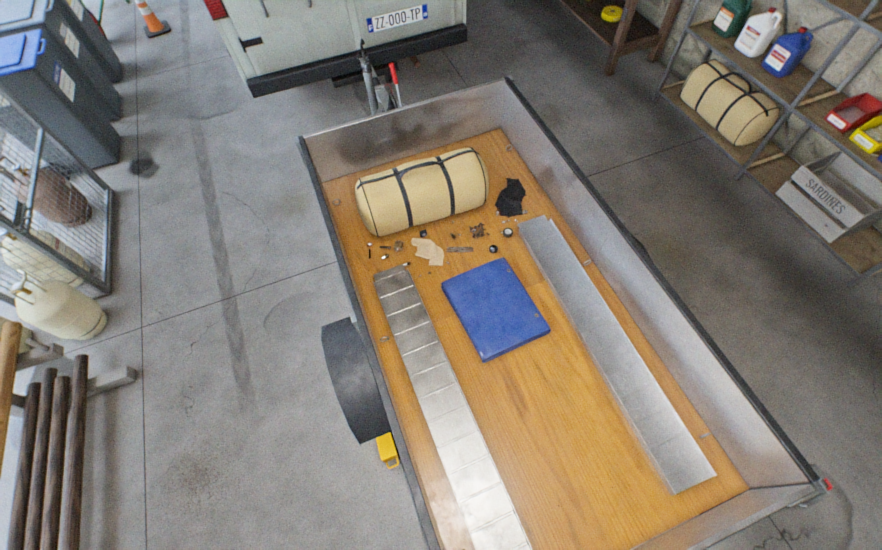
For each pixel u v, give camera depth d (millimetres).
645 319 2061
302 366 2655
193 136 3820
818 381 2485
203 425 2490
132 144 3796
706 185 3288
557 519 1732
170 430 2482
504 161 2750
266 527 2207
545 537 1701
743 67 2968
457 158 2327
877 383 2466
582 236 2362
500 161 2751
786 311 2721
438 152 2810
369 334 1779
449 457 1839
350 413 1978
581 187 2196
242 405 2542
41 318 2482
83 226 3280
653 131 3625
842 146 2548
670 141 3555
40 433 2350
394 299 2237
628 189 3300
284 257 3092
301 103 4004
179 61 4443
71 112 3196
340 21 3236
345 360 2000
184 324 2839
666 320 1907
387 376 2056
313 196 3389
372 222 2287
